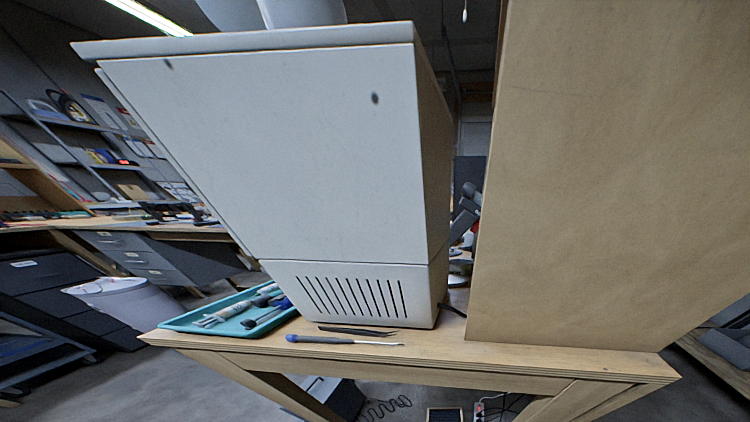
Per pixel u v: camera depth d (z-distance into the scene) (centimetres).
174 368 133.4
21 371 117.3
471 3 193.5
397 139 12.6
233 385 122.0
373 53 10.1
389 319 26.3
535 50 8.8
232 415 105.6
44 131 198.6
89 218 138.3
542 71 9.2
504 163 11.8
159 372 130.4
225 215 17.5
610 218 13.5
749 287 16.3
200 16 209.7
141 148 273.0
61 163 221.6
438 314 31.3
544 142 10.9
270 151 13.7
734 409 110.1
